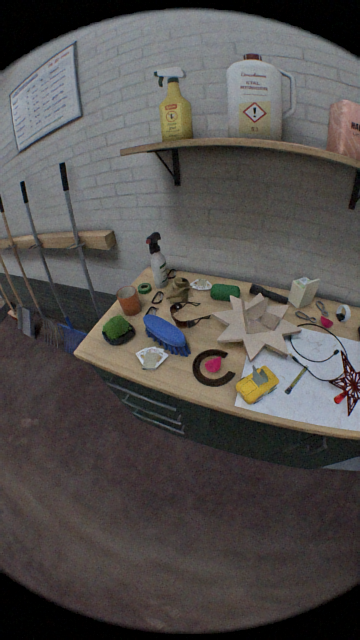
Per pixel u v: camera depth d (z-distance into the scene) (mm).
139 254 1030
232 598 422
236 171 597
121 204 844
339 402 476
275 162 526
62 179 743
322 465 798
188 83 392
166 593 475
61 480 1001
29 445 1150
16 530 616
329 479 914
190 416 750
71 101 471
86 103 489
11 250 1481
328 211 566
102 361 647
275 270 823
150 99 462
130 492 992
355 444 491
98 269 1232
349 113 226
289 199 599
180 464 1123
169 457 1158
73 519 812
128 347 684
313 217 606
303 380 550
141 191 769
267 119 334
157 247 786
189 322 694
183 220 812
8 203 1048
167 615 318
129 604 370
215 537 775
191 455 1162
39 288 1762
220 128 499
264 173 568
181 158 621
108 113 524
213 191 680
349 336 647
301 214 618
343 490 830
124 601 386
